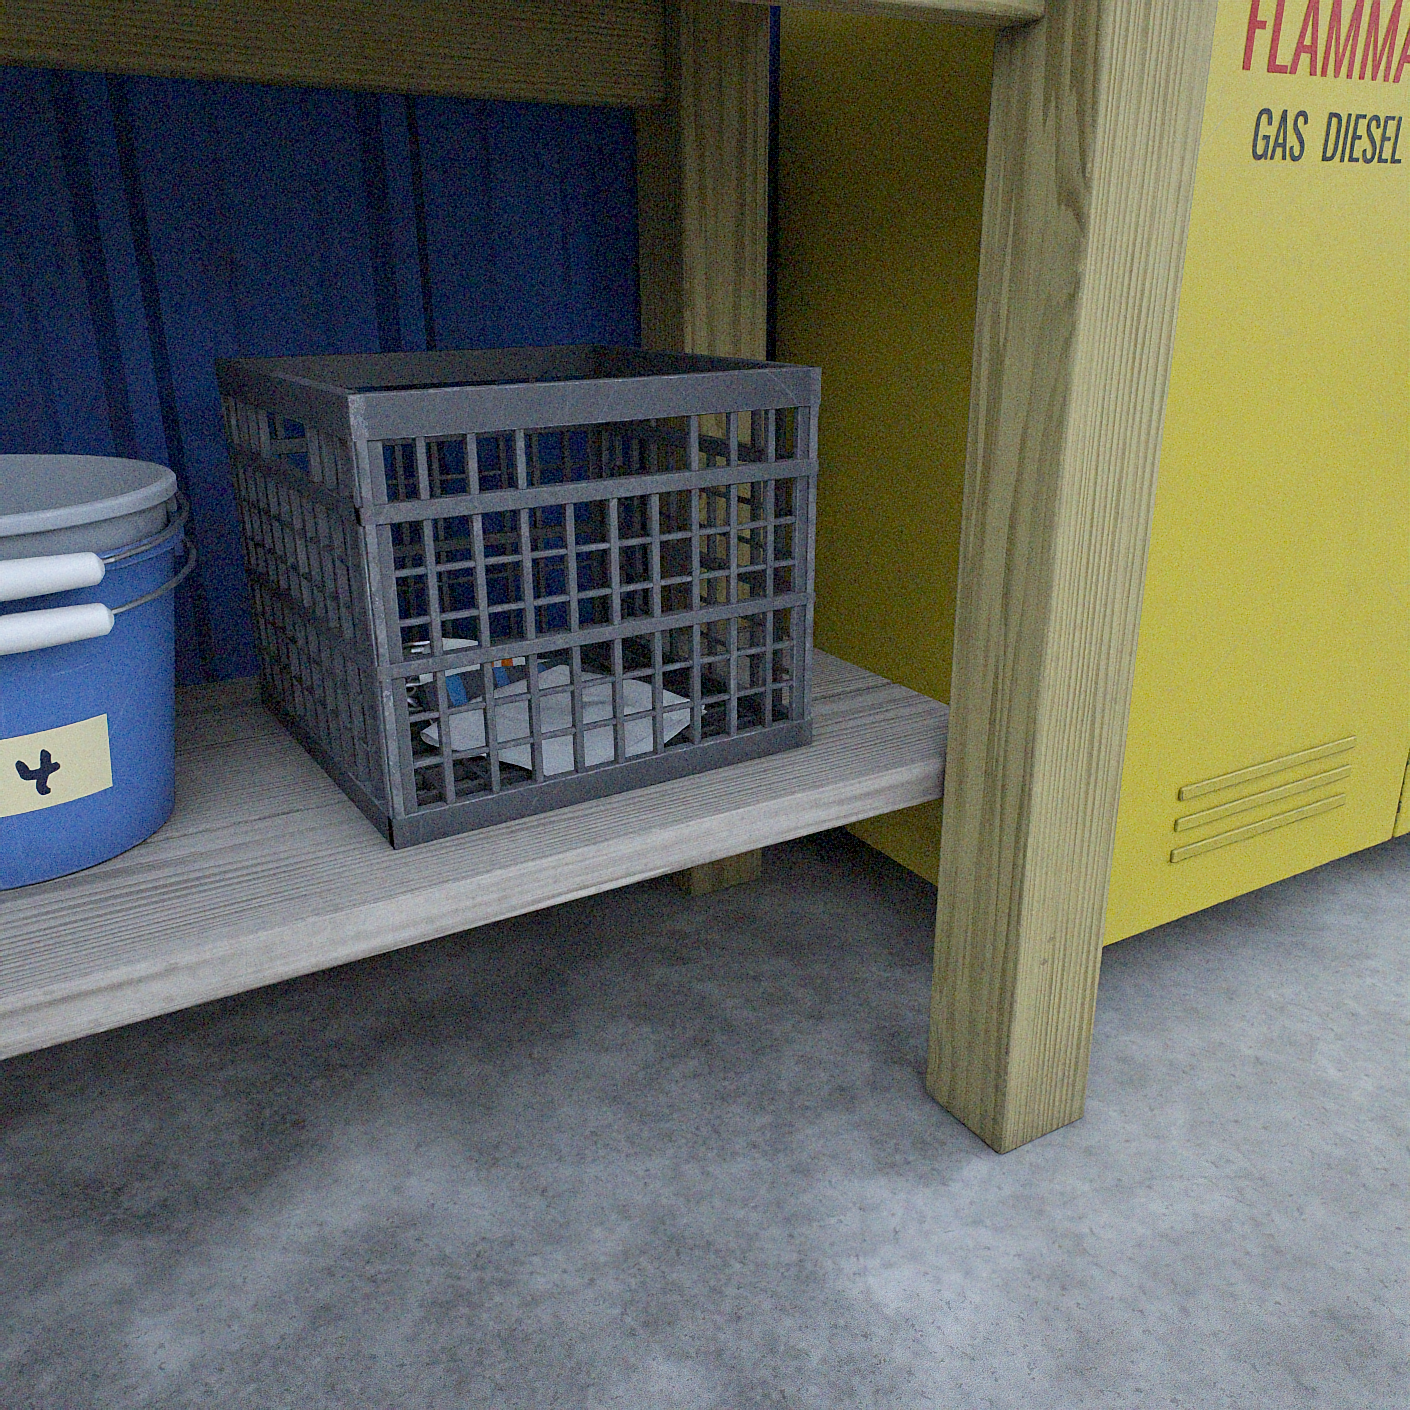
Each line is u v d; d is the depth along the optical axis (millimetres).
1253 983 1162
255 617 1005
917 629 1169
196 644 1086
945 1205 892
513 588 1122
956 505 1092
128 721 749
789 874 1372
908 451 1135
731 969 1188
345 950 713
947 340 1065
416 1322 798
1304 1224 875
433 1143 958
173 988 667
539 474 1105
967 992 936
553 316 1182
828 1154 943
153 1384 759
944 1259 844
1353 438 1046
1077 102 704
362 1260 848
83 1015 647
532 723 806
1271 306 946
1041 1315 800
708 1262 843
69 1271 844
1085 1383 753
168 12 877
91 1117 993
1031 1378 756
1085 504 780
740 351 1156
